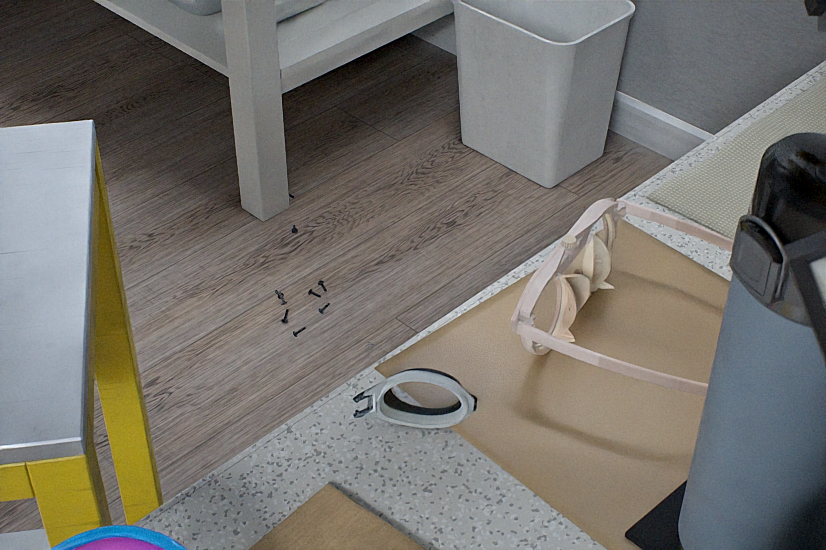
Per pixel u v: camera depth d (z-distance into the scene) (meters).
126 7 2.264
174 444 1.823
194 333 2.008
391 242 2.192
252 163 2.170
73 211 0.977
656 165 2.378
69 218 0.969
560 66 2.134
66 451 0.796
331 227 2.225
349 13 2.247
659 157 2.398
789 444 0.575
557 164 2.284
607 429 0.769
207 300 2.071
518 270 0.888
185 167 2.368
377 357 1.967
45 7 2.864
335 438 0.763
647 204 0.950
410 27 2.295
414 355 0.820
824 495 0.597
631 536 0.700
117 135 2.452
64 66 2.658
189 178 2.340
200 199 2.289
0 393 0.822
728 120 2.267
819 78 1.095
